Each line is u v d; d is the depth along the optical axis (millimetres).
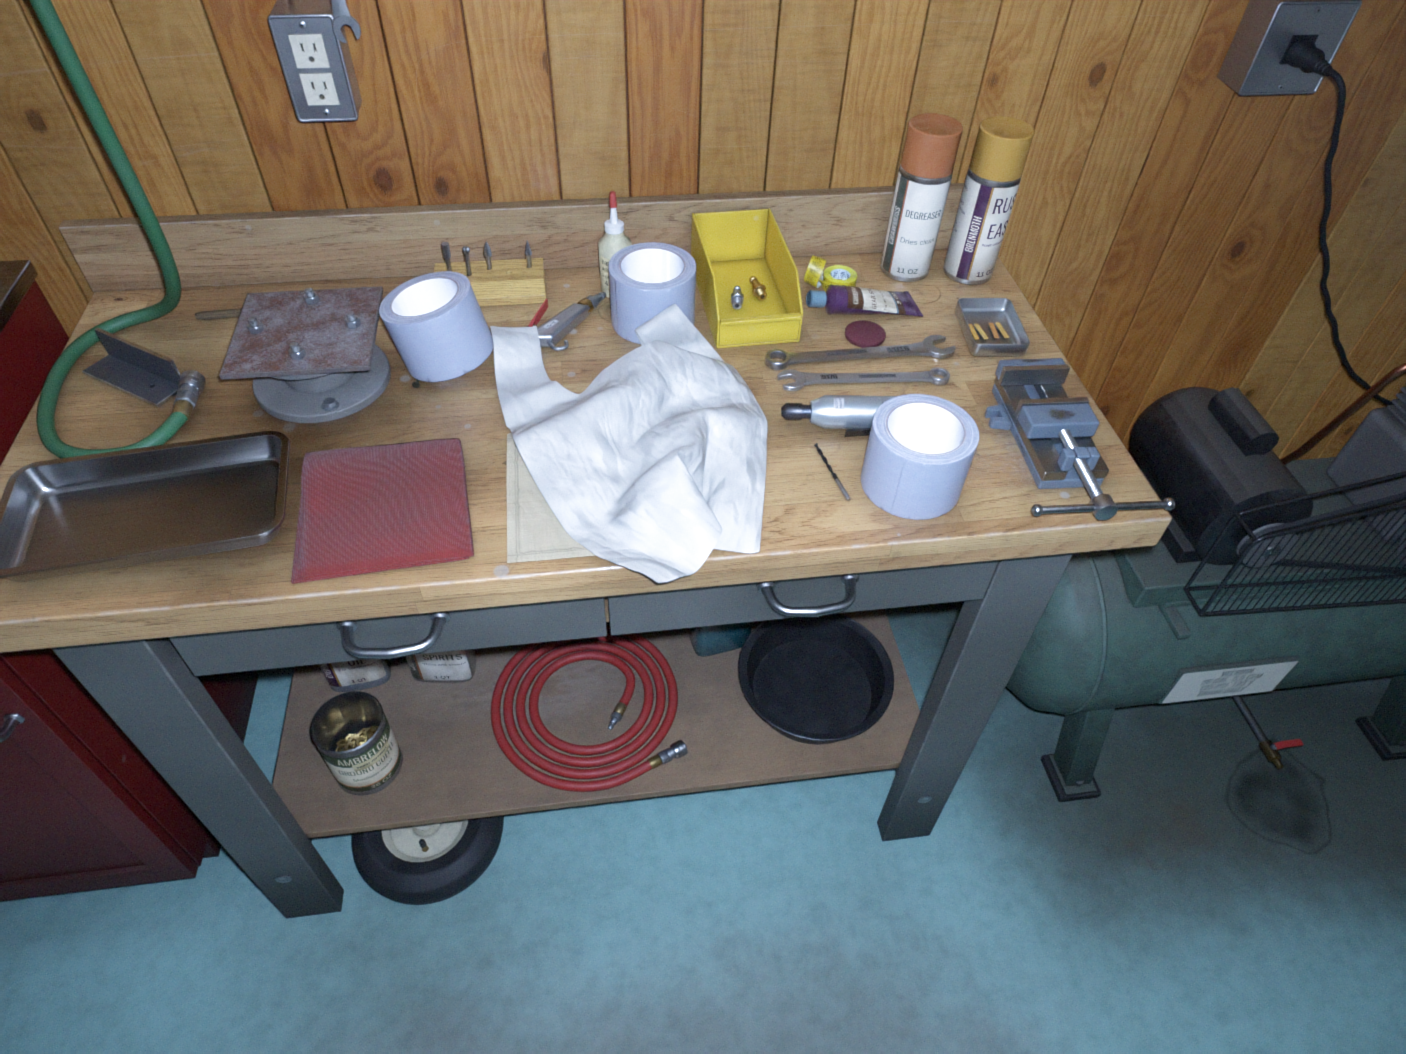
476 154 1112
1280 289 1452
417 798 1402
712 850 1585
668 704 1514
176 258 1132
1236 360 1554
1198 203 1311
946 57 1106
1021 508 942
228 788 1161
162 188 1088
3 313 1064
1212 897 1557
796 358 1090
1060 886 1561
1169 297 1432
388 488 922
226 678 1619
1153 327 1473
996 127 1098
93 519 890
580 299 1172
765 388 1061
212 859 1548
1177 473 1360
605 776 1429
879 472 910
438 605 875
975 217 1155
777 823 1622
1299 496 1236
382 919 1490
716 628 1537
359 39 1000
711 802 1645
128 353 1032
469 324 1011
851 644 1591
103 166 1060
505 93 1064
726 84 1092
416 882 1461
